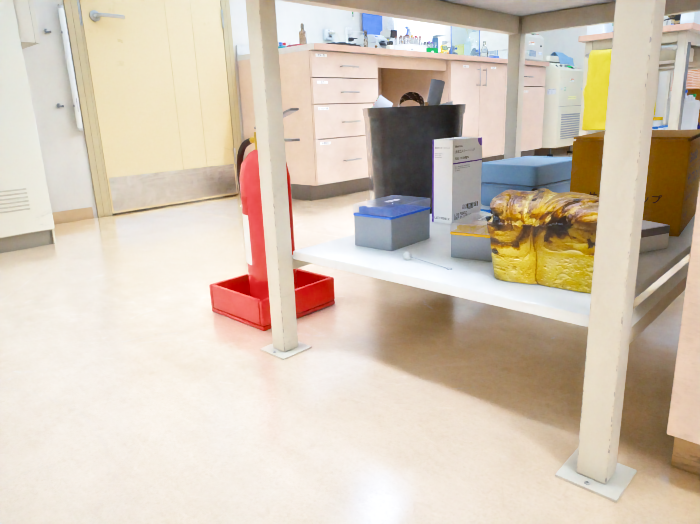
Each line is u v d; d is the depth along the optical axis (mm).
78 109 2705
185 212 2937
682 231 1155
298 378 1045
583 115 3058
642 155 610
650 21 568
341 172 3217
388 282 1606
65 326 1359
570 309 743
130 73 2890
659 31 586
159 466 796
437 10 1356
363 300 1461
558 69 4965
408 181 1608
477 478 744
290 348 1160
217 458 810
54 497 739
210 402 970
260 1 974
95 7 2715
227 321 1350
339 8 1144
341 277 1672
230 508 705
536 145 5020
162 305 1485
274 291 1128
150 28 2930
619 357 668
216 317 1380
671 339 1150
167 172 3128
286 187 1084
